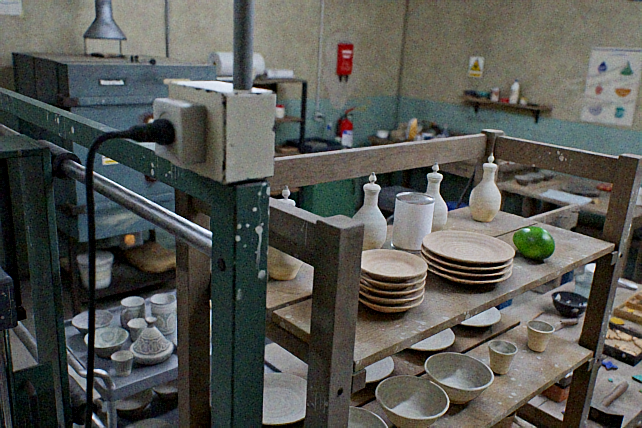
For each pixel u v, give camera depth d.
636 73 4.641
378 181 6.624
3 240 1.120
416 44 6.181
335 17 5.593
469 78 5.773
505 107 5.535
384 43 6.122
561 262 1.227
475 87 5.739
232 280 0.675
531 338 1.425
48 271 1.140
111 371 1.753
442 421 1.147
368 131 6.302
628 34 4.643
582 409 1.500
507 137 1.552
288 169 1.139
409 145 1.366
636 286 2.652
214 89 0.625
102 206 3.400
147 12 4.377
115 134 0.599
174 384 2.245
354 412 1.066
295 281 1.055
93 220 0.614
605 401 1.742
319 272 0.753
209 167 0.644
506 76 5.477
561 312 2.348
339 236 0.715
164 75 3.457
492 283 1.098
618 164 1.339
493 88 5.436
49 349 1.224
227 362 0.714
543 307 2.428
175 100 0.646
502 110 5.563
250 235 0.672
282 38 5.249
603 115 4.879
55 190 3.540
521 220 1.504
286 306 0.975
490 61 5.574
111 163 3.381
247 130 0.631
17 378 1.136
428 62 6.104
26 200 1.175
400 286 0.913
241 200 0.650
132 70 3.322
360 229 0.736
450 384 1.246
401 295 0.929
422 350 1.358
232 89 0.636
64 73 3.135
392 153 1.333
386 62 6.216
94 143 0.588
